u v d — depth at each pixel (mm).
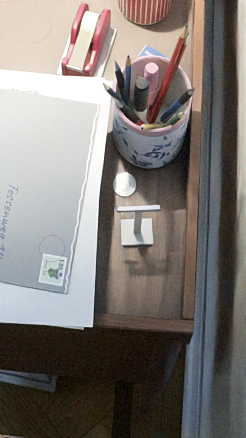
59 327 959
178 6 1119
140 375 1242
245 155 1150
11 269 903
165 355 1072
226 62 1476
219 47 1625
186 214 985
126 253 1002
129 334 962
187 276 957
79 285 899
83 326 884
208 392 1406
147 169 1039
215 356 1345
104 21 1045
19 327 979
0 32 1103
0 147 952
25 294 895
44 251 910
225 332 1238
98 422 1669
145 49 1082
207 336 1499
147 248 1004
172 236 1010
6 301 892
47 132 959
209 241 1593
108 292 985
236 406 1057
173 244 1006
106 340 1035
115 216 1018
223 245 1350
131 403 1683
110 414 1675
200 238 1619
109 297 983
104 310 978
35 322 885
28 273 902
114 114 973
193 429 1494
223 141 1453
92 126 962
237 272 1153
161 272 994
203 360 1537
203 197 1648
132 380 1288
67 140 955
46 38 1100
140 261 999
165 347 1026
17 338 1071
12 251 910
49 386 1619
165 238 1009
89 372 1254
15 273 901
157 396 1415
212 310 1448
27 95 975
